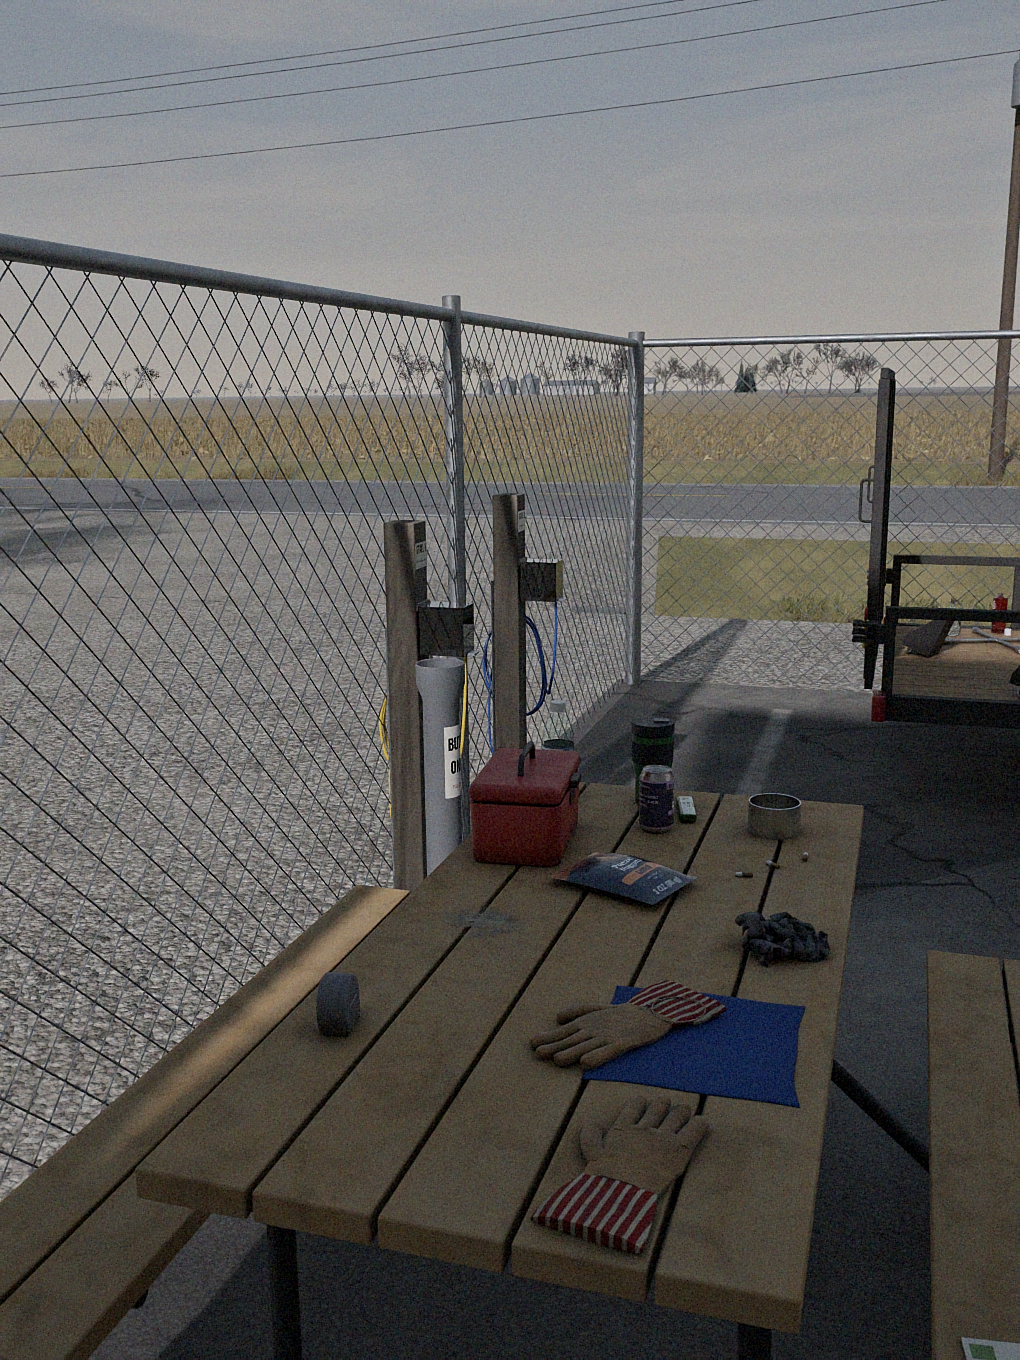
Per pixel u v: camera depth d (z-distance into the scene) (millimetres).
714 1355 2140
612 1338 2181
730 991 1800
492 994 1799
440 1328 2210
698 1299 1219
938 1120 2007
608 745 5830
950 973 2508
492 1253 1281
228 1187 1371
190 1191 1387
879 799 5014
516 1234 1289
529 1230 1292
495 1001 1779
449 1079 1578
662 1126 1446
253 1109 1518
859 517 4955
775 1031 1682
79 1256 1716
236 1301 2283
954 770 5378
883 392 4618
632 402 6686
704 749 5744
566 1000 1779
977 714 4645
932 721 4700
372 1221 1329
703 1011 1713
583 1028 1665
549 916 2064
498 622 4405
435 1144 1442
